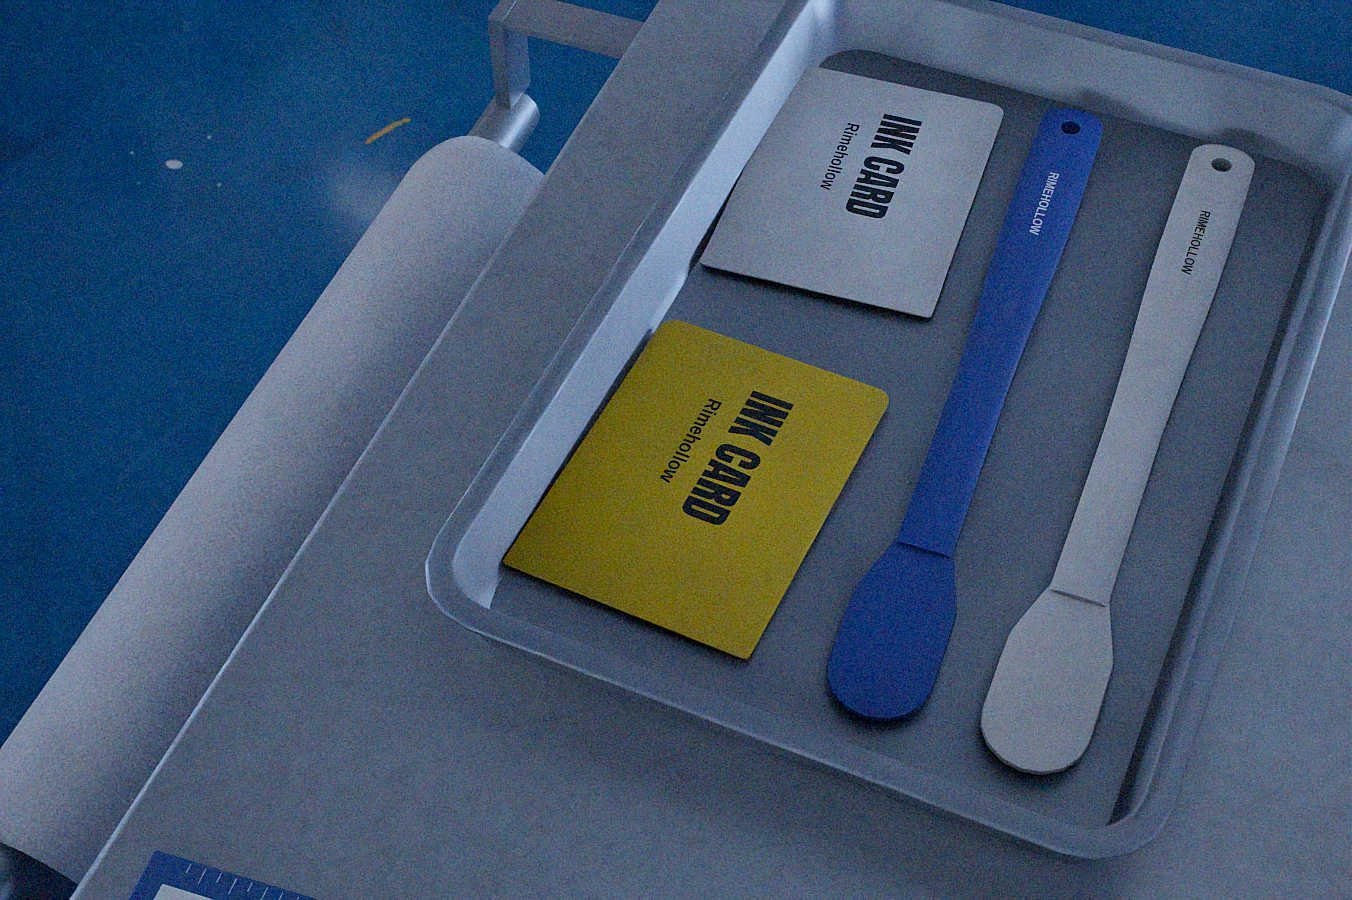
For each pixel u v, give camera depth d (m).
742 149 0.758
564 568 0.639
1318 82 2.103
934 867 0.573
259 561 0.768
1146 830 0.547
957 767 0.593
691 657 0.620
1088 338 0.707
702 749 0.600
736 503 0.655
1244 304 0.717
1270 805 0.585
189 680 0.734
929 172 0.760
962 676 0.614
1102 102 0.786
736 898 0.567
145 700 0.723
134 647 0.735
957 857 0.575
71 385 1.840
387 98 2.103
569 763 0.597
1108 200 0.754
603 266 0.735
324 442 0.804
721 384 0.690
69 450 1.789
